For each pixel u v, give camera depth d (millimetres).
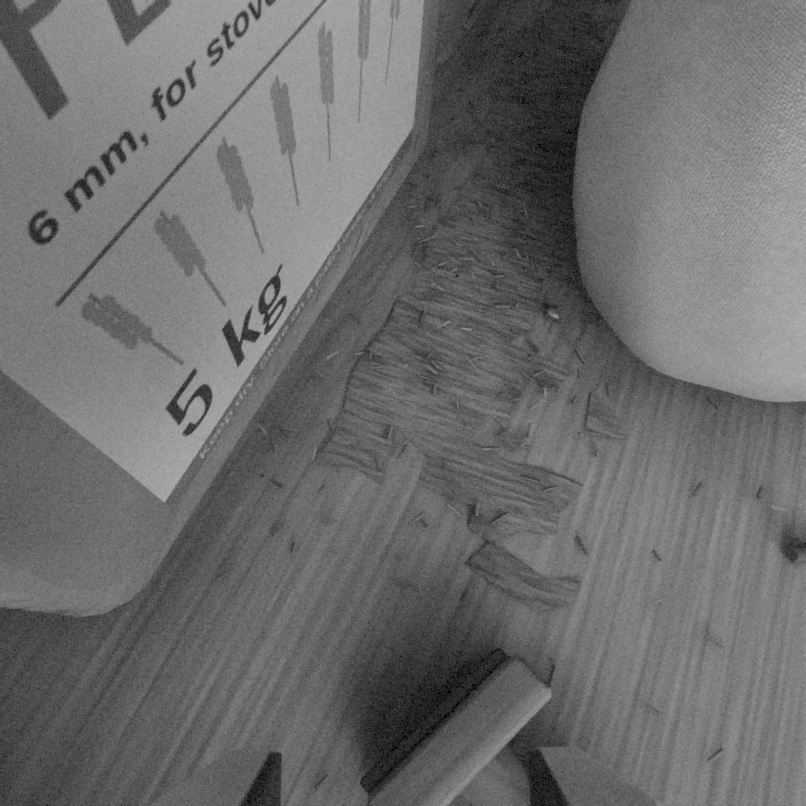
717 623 216
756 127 159
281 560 223
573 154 317
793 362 200
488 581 221
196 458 202
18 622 212
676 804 192
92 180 110
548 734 200
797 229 168
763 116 156
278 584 220
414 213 299
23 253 102
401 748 177
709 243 187
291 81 158
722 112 165
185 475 199
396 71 223
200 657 208
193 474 205
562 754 111
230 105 138
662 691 206
